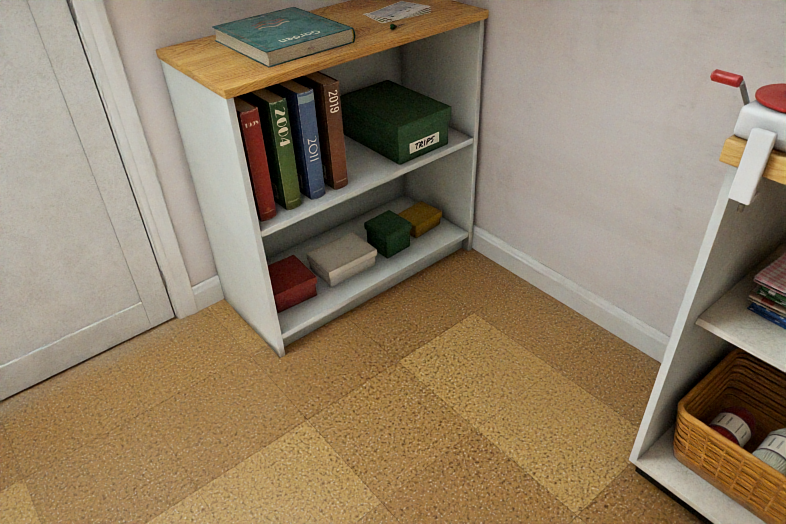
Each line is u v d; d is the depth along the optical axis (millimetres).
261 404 1612
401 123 1672
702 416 1347
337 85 1482
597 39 1434
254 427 1554
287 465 1462
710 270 1015
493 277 1995
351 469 1447
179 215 1733
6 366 1609
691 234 1454
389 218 1981
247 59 1386
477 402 1591
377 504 1373
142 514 1375
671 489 1260
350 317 1867
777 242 1227
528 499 1370
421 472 1434
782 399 1309
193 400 1631
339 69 1831
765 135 775
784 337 1049
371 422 1553
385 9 1655
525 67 1633
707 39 1242
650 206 1510
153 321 1843
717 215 932
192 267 1842
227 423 1567
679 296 1554
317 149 1531
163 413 1600
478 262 2061
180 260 1784
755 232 1086
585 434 1501
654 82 1368
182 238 1773
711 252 973
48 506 1399
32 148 1417
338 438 1518
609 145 1529
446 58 1799
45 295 1598
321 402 1610
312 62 1355
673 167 1418
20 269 1526
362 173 1701
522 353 1723
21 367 1638
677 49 1297
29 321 1602
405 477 1425
